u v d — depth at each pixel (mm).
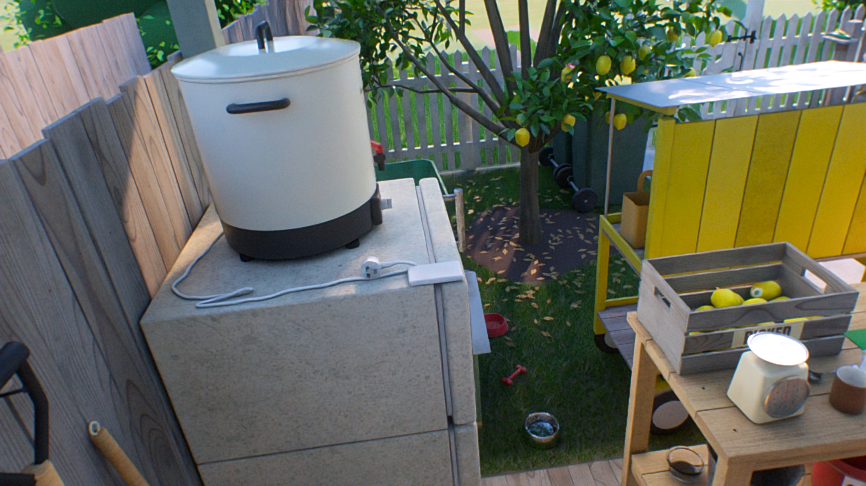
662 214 2039
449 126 5234
